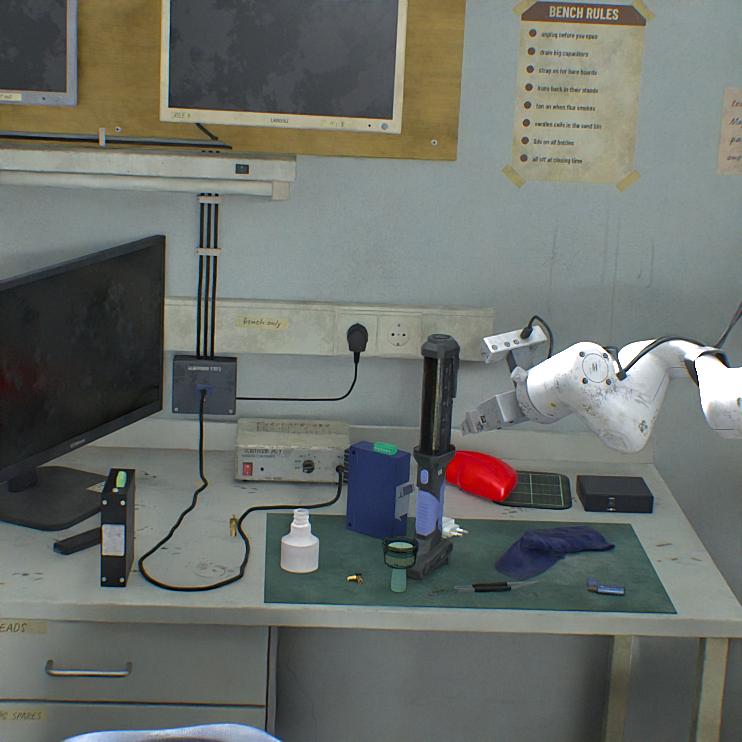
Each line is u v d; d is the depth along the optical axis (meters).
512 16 2.958
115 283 2.792
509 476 2.913
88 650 2.477
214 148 2.972
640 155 3.030
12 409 2.593
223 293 3.061
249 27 2.778
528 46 2.971
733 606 2.527
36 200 3.003
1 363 2.551
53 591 2.462
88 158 2.919
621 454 3.131
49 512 2.723
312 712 3.277
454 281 3.074
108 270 2.768
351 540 2.699
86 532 2.644
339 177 3.017
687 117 3.016
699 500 3.201
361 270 3.061
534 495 2.935
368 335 3.046
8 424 2.590
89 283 2.725
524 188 3.036
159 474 2.957
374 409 3.128
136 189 2.951
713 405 2.107
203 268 3.047
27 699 2.493
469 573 2.593
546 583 2.570
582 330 3.107
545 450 3.123
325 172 3.013
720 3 2.968
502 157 3.020
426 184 3.027
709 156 3.036
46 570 2.533
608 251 3.072
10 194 2.999
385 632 3.242
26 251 3.026
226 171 2.935
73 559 2.578
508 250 3.063
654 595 2.546
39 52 2.783
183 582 2.515
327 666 3.254
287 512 2.811
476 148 3.014
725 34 2.982
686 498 3.199
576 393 2.189
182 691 2.500
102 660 2.482
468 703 3.287
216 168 2.933
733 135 3.025
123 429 3.077
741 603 3.259
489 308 3.077
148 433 3.081
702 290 3.098
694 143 3.029
